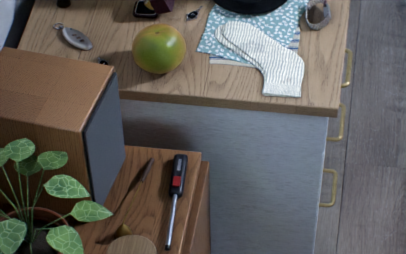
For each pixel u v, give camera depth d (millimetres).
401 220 2929
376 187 3004
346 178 3026
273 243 2584
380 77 3279
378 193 2990
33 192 2095
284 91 2212
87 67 2022
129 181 2187
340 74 2253
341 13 2374
